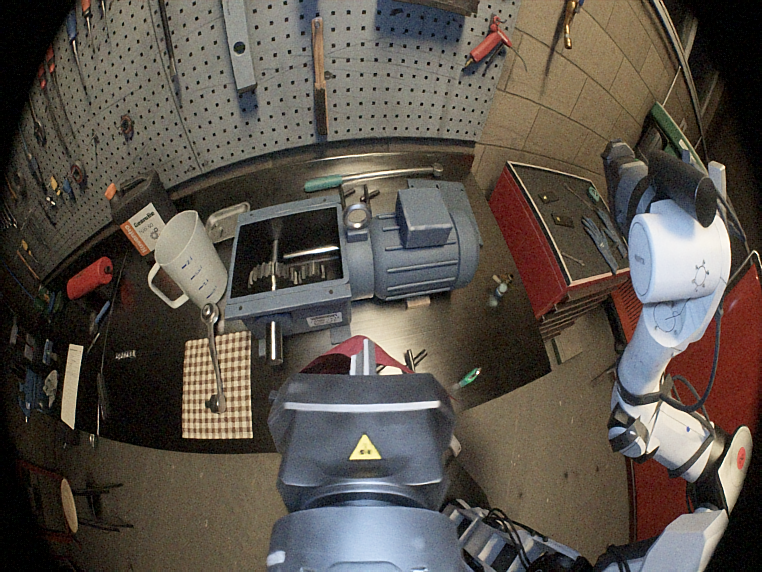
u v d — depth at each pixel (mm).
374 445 107
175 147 477
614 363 1518
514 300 629
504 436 1304
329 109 575
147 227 490
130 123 324
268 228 476
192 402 443
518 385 531
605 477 1135
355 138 691
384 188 755
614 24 263
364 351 189
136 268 565
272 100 505
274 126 567
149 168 472
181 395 445
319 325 516
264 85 465
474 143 771
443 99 604
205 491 1002
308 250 501
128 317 494
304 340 538
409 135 695
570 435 1299
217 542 882
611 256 653
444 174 817
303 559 52
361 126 641
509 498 1143
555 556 289
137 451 962
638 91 442
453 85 568
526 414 1363
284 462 95
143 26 166
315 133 624
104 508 619
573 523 1020
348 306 480
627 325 1424
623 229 179
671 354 115
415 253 457
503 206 838
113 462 842
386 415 122
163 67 289
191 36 275
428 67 519
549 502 1111
